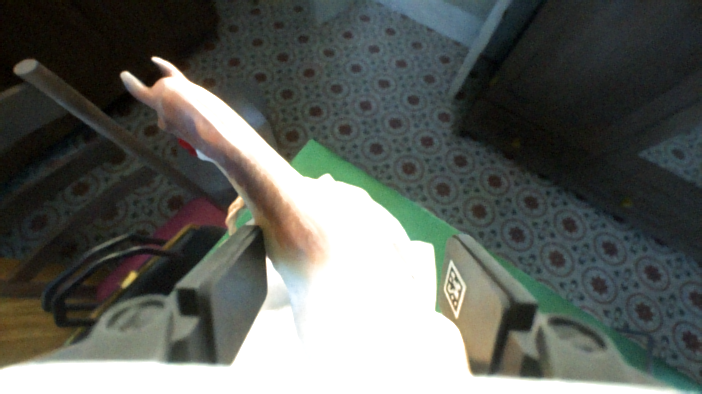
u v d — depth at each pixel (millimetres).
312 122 1390
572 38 779
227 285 68
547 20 780
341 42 1617
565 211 1278
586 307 1119
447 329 79
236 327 74
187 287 57
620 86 802
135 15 1126
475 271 73
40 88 363
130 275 437
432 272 286
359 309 81
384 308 81
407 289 89
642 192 1020
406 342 74
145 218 1157
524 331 60
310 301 89
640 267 1196
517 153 1221
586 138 983
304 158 465
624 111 852
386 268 93
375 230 277
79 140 1279
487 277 69
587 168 1076
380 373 70
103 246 370
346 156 1326
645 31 682
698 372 1050
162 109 84
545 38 817
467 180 1312
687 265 1211
